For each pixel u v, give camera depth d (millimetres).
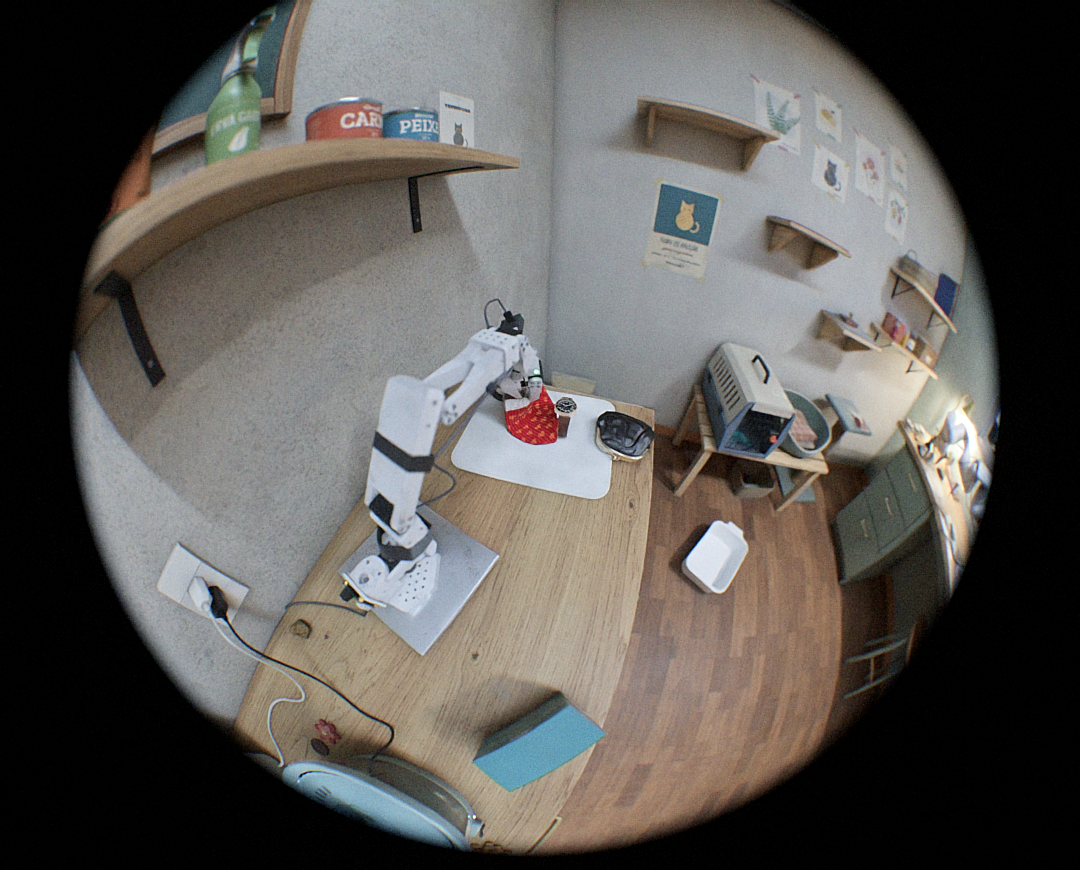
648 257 1005
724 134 579
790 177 555
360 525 344
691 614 775
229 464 168
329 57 92
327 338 285
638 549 334
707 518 1109
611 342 1307
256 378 198
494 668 215
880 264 492
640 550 332
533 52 433
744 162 605
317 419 291
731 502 1158
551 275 1197
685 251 933
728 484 1244
